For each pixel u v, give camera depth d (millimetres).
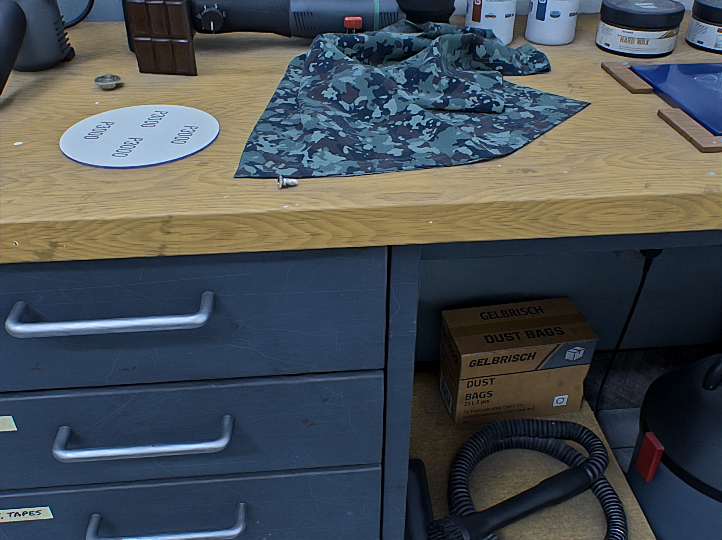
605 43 878
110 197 557
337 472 755
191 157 620
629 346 1492
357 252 592
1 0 751
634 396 1570
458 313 1293
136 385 667
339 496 778
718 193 571
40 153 626
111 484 740
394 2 865
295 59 828
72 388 663
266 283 602
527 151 632
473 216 561
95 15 1010
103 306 600
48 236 536
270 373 662
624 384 1545
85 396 657
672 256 1363
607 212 571
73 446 694
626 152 630
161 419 684
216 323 622
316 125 639
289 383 672
